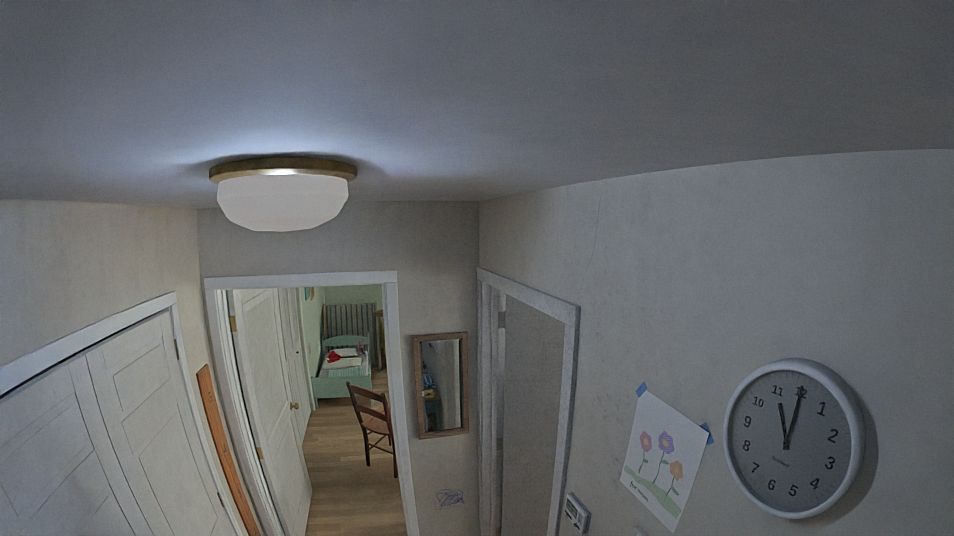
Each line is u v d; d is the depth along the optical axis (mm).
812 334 389
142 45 125
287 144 437
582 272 996
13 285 359
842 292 345
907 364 245
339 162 600
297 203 564
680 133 385
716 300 568
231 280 1537
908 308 250
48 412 424
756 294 488
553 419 1978
